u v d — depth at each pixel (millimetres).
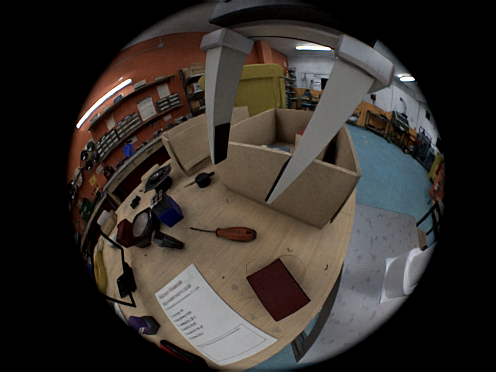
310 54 2257
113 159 795
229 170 210
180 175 375
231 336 60
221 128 67
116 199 730
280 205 190
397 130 1660
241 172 192
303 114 313
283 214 220
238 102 779
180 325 57
